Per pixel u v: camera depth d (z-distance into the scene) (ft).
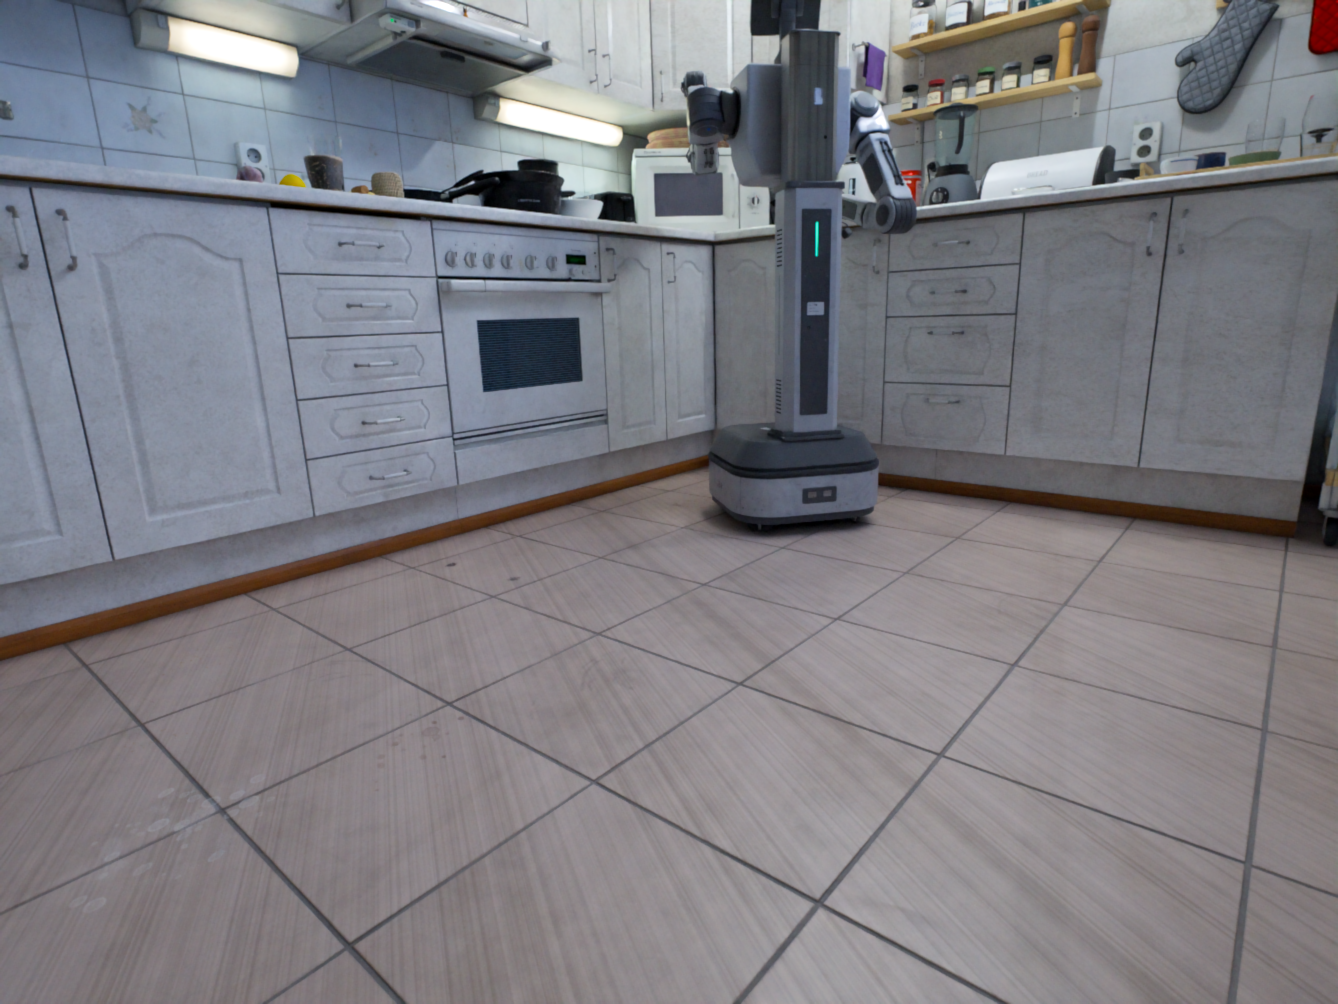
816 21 6.615
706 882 2.621
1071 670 4.061
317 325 5.604
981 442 7.487
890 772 3.214
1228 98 7.193
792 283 6.297
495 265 6.739
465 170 8.552
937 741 3.432
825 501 6.631
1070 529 6.616
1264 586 5.163
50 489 4.525
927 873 2.631
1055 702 3.738
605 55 8.471
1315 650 4.205
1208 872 2.595
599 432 8.035
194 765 3.424
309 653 4.570
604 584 5.606
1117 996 2.141
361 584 5.767
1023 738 3.435
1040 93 8.021
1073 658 4.199
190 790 3.238
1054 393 6.959
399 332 6.117
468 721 3.734
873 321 7.964
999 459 7.628
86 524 4.681
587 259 7.572
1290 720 3.517
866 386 8.168
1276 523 6.240
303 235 5.448
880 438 8.188
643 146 10.677
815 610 4.988
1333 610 4.734
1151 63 7.519
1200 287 6.095
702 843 2.816
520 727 3.662
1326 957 2.247
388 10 6.110
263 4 5.910
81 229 4.468
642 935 2.404
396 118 7.853
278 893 2.631
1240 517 6.398
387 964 2.324
